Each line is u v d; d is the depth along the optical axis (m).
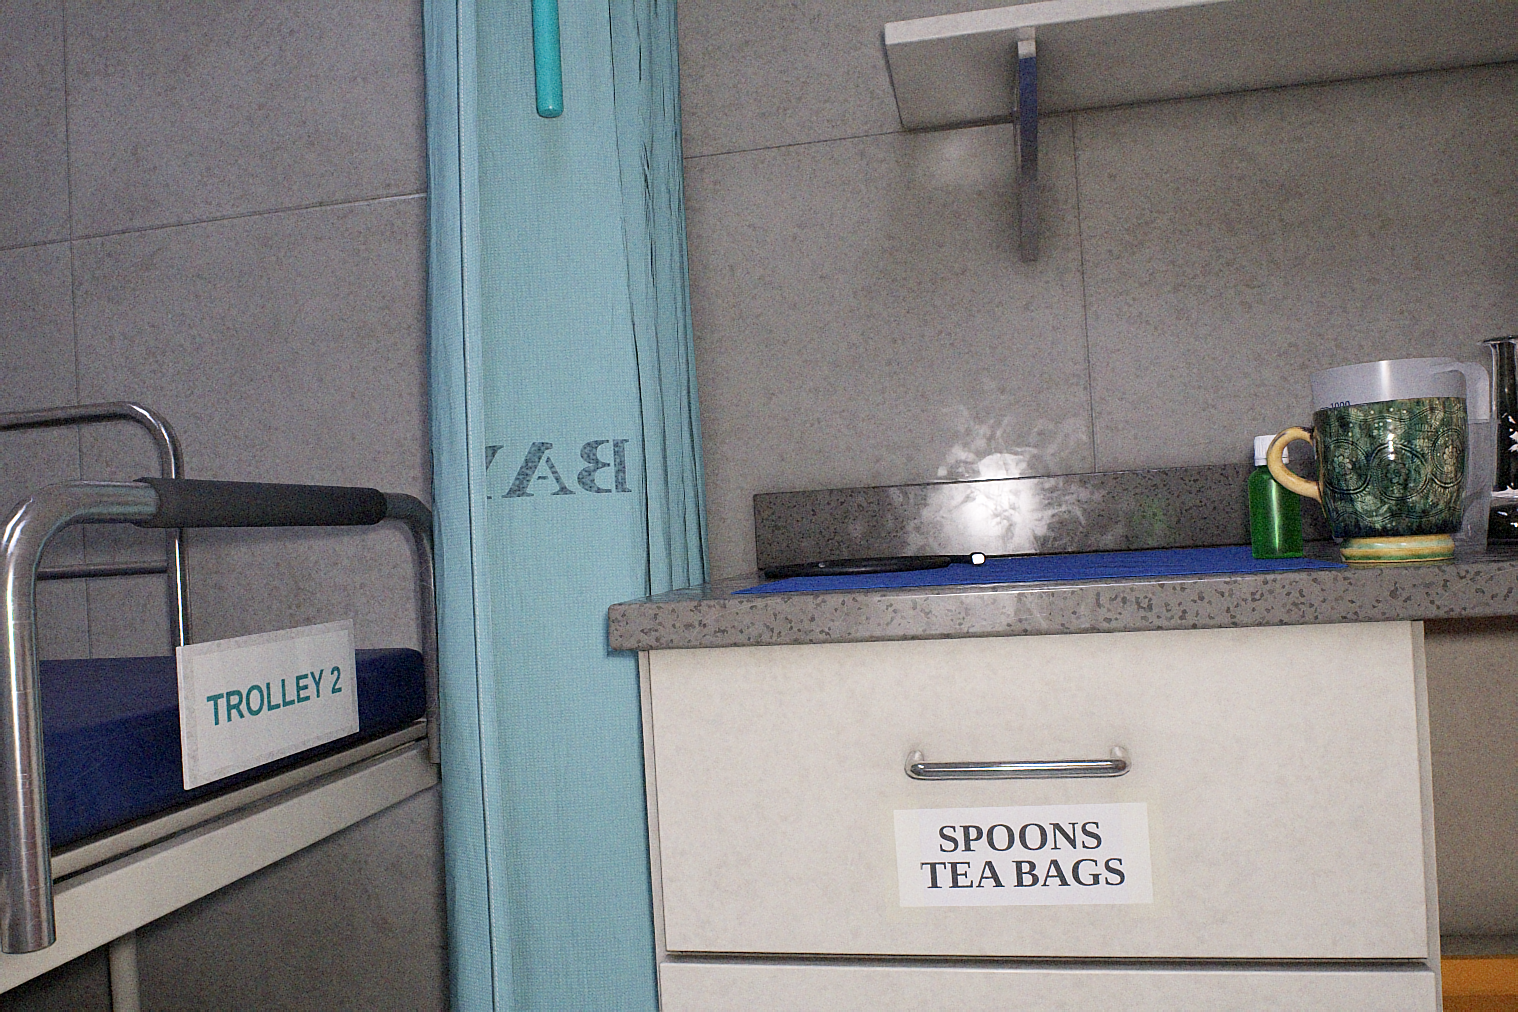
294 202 1.319
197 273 1.345
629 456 0.892
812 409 1.198
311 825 0.843
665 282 1.046
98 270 1.373
